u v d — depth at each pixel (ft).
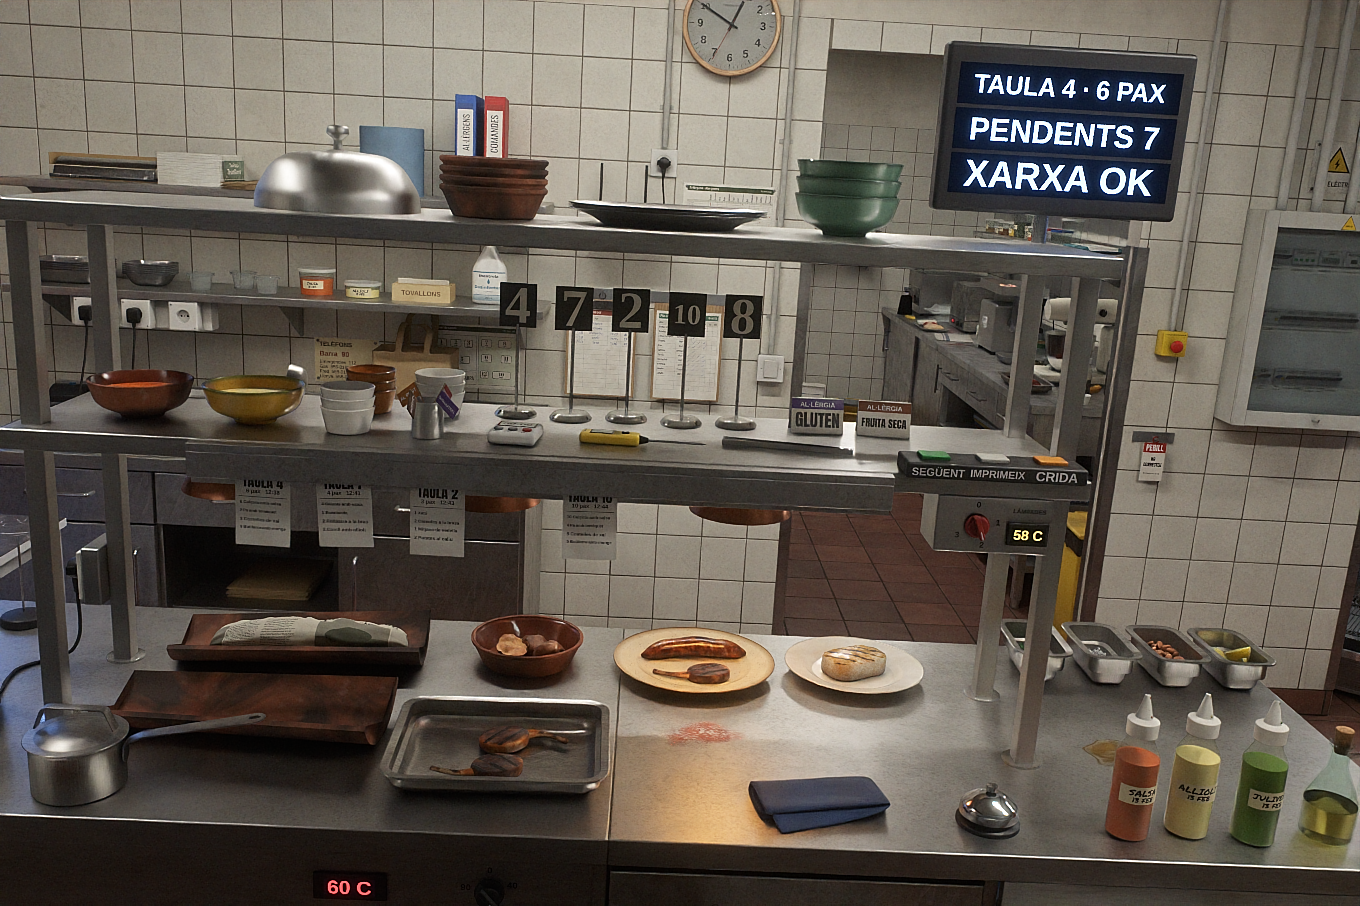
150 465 11.055
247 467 5.519
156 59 12.055
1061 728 6.582
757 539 13.377
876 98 25.782
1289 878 5.355
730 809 5.567
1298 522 13.410
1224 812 5.786
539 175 5.718
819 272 26.672
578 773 5.809
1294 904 5.388
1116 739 6.488
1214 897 5.374
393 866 5.357
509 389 12.907
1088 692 7.069
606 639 7.454
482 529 11.260
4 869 5.336
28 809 5.249
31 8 11.925
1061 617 14.588
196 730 5.448
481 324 12.747
